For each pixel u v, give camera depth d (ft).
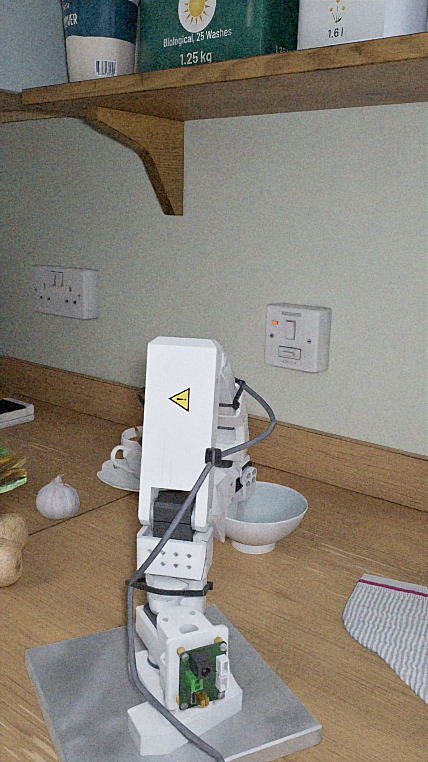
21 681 1.801
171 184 3.422
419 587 2.286
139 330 3.873
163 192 3.411
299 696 1.773
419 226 2.789
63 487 2.728
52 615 2.098
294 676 1.849
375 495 3.036
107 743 1.530
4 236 4.501
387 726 1.676
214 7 2.584
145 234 3.726
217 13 2.580
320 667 1.889
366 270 2.963
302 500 2.591
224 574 2.364
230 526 2.399
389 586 2.288
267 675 1.771
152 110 3.095
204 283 3.528
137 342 3.899
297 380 3.274
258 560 2.466
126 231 3.811
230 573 2.372
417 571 2.419
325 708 1.732
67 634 2.006
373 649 1.956
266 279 3.289
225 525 2.412
